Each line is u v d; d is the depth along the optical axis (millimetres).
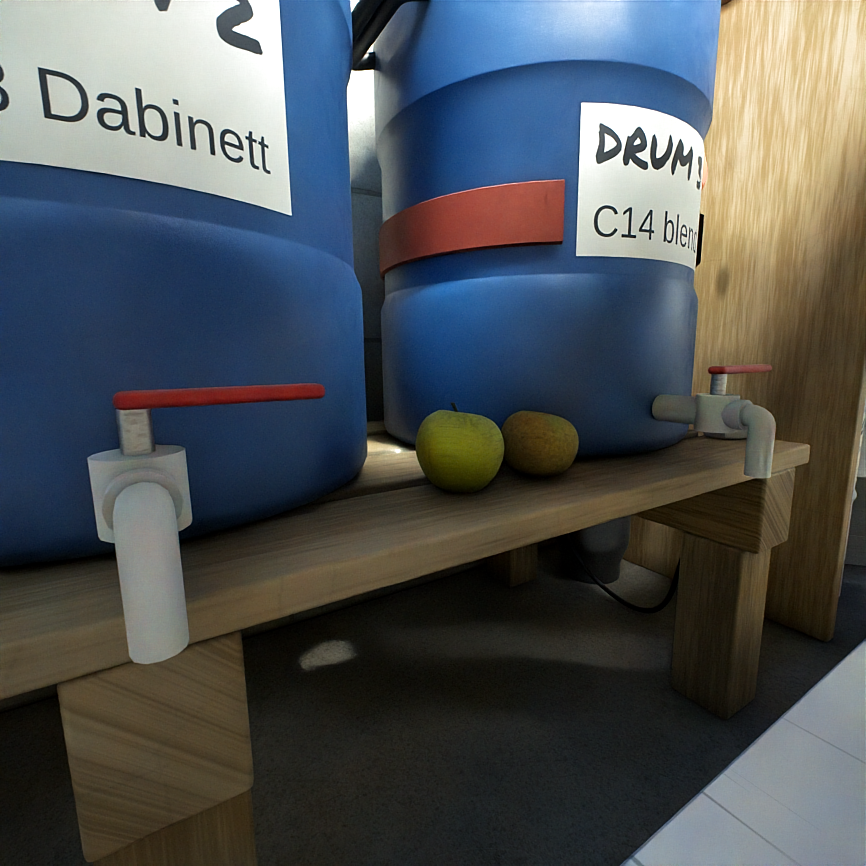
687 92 432
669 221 447
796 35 653
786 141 674
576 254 424
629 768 489
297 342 297
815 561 694
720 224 760
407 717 562
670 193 442
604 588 822
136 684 201
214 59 246
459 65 419
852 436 643
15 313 211
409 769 491
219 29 246
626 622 754
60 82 210
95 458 182
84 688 191
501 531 298
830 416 662
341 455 348
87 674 193
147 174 231
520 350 437
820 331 662
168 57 231
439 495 354
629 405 451
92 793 198
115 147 223
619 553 868
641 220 431
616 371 441
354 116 709
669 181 439
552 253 425
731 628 531
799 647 684
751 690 573
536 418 381
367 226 742
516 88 408
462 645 700
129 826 207
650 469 425
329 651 690
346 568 244
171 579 164
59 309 217
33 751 520
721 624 540
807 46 644
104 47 216
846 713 257
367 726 549
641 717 557
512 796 459
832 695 271
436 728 545
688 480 405
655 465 440
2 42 200
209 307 251
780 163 683
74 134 215
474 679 626
